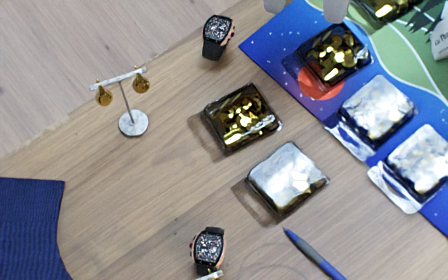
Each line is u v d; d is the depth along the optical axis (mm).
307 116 946
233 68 977
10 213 914
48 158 947
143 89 877
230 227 900
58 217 915
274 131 941
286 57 973
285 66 968
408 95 944
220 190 918
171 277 883
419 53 964
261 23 999
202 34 959
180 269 885
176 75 978
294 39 982
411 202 893
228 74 974
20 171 942
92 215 916
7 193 923
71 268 894
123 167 936
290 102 955
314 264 878
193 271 884
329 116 940
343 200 904
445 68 955
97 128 957
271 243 890
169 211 912
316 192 909
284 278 874
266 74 971
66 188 931
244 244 892
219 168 928
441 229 880
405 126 929
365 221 893
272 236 893
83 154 946
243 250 889
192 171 929
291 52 976
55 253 892
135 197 921
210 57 962
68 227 912
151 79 978
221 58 983
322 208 902
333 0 853
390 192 904
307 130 940
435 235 882
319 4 999
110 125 958
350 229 891
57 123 963
